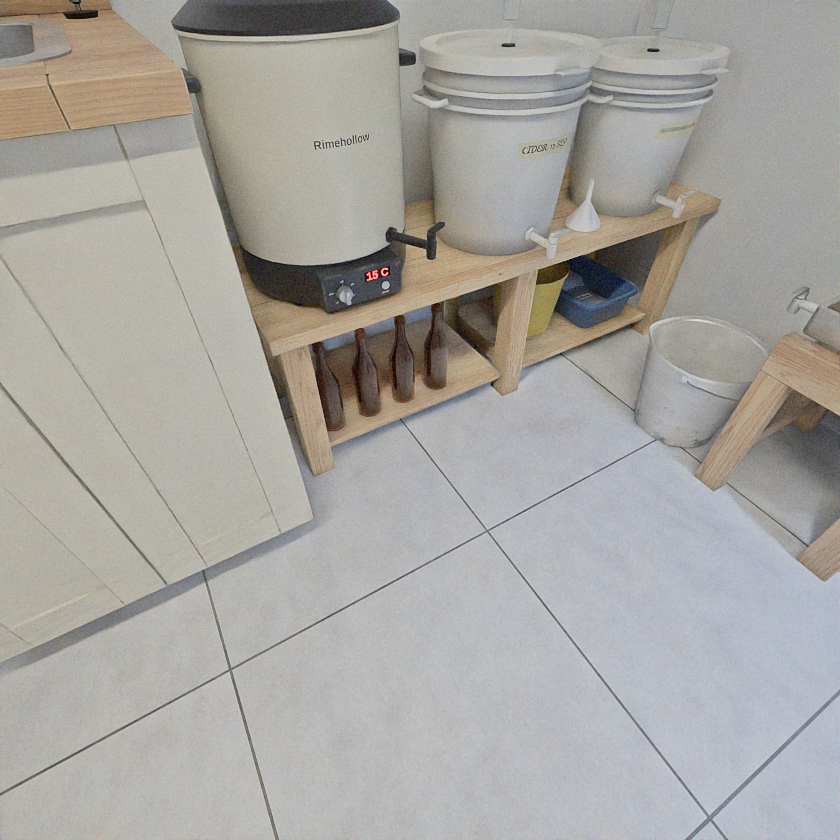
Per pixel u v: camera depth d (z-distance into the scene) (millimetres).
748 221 1332
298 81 712
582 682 902
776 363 954
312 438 1160
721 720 856
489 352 1541
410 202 1384
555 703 878
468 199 1053
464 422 1382
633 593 1021
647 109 1089
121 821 770
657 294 1552
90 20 731
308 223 858
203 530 904
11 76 445
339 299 930
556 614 992
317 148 778
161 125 499
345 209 859
